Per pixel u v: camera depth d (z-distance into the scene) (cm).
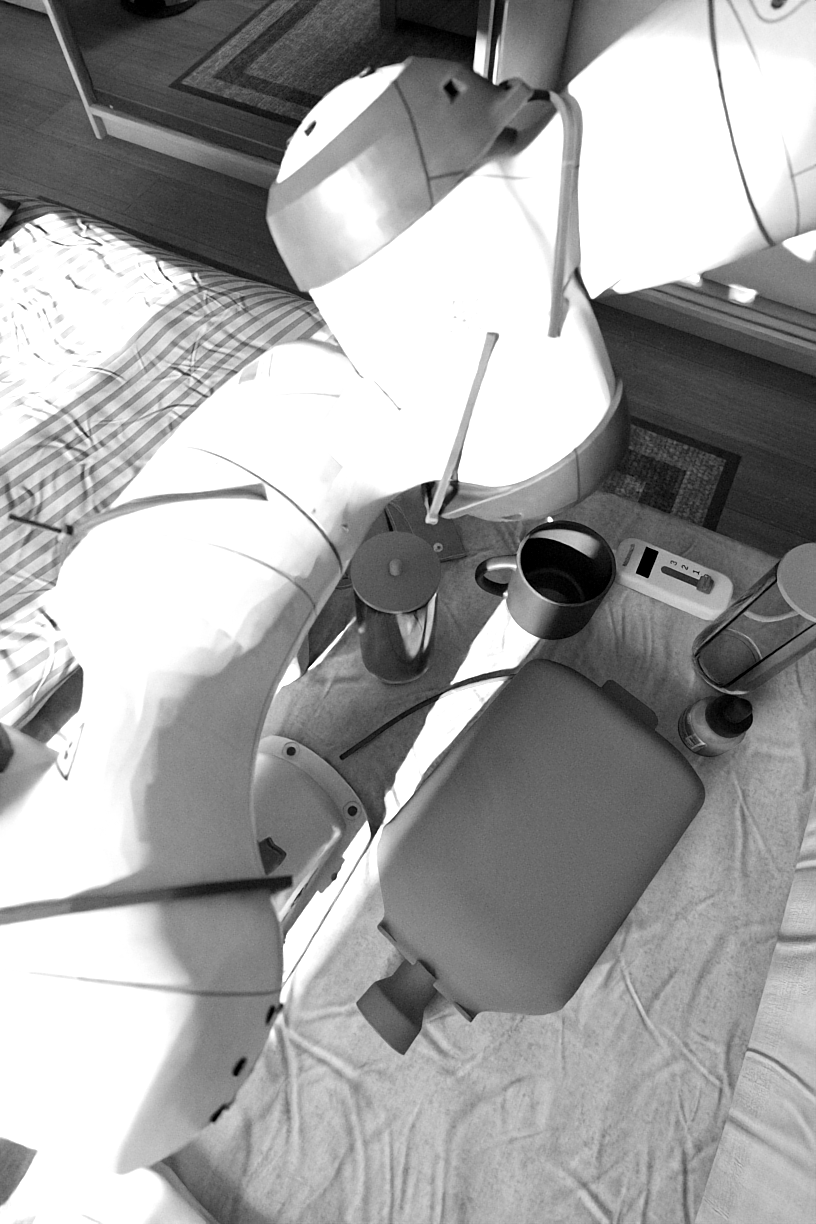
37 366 74.6
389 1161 49.0
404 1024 48.7
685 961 54.9
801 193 26.0
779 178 25.6
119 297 77.5
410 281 26.2
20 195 88.7
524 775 56.1
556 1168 49.0
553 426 31.0
